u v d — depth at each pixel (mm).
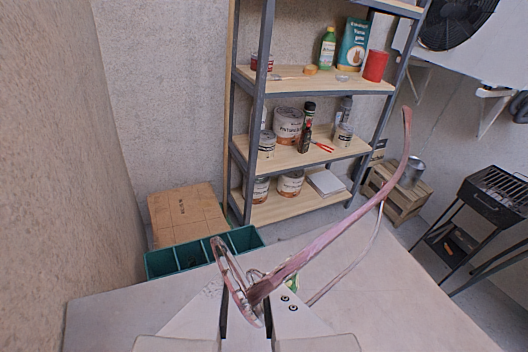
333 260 312
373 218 377
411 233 1567
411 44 984
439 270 1333
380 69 1081
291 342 68
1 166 180
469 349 224
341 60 1183
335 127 1391
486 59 875
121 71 876
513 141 1081
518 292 1175
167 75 974
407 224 1632
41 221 227
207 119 1194
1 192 174
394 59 1440
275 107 1317
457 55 966
